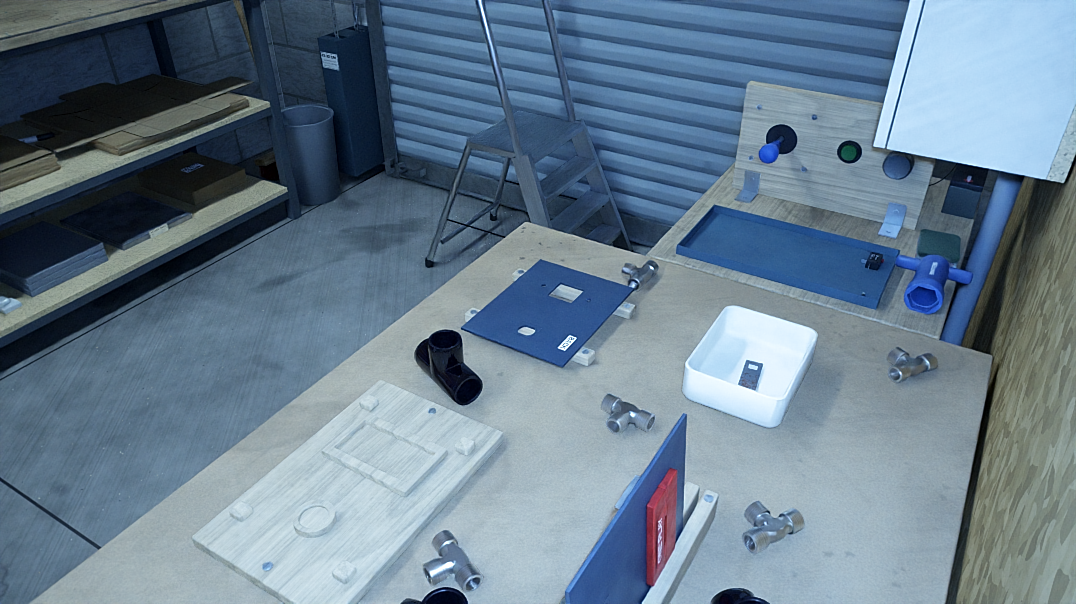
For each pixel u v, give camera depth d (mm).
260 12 2588
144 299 2545
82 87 2761
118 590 595
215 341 2354
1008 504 513
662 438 729
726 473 693
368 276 2657
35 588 1638
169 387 2177
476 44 2800
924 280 921
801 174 1149
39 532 1759
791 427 741
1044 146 762
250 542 617
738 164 1194
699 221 1097
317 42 3266
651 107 2548
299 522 626
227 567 612
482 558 618
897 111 817
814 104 1090
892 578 601
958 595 591
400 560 617
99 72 2798
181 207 2784
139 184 2943
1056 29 712
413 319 891
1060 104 739
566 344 825
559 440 728
